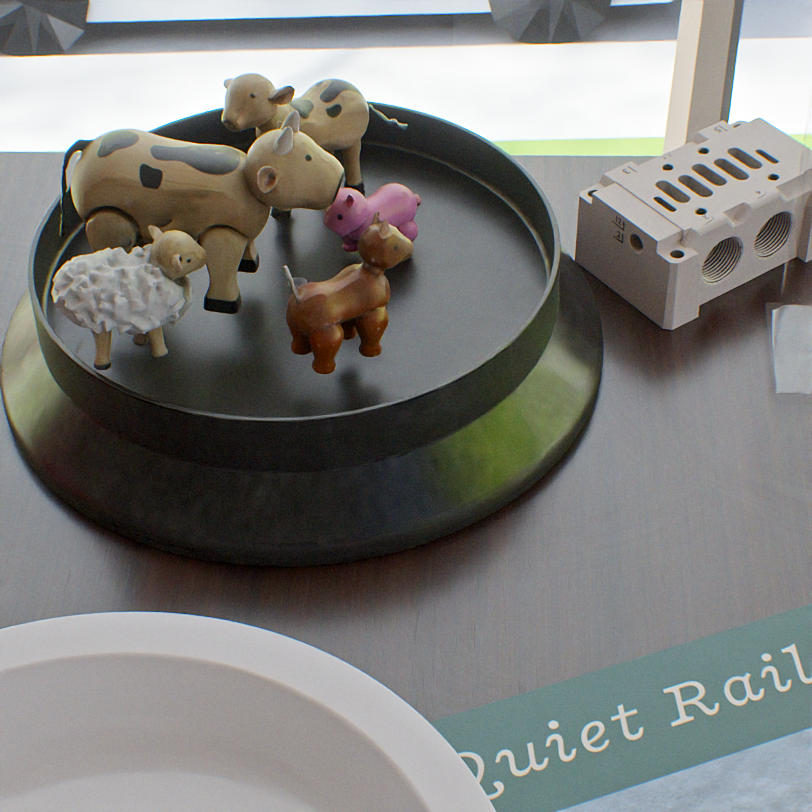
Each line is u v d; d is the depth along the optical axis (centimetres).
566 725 69.6
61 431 79.9
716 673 71.4
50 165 99.9
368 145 93.2
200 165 77.9
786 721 69.6
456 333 81.7
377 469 76.5
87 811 67.2
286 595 75.7
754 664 71.7
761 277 90.8
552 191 96.8
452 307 83.1
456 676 72.2
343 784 66.5
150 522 77.2
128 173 77.7
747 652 72.1
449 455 77.5
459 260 85.8
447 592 75.6
